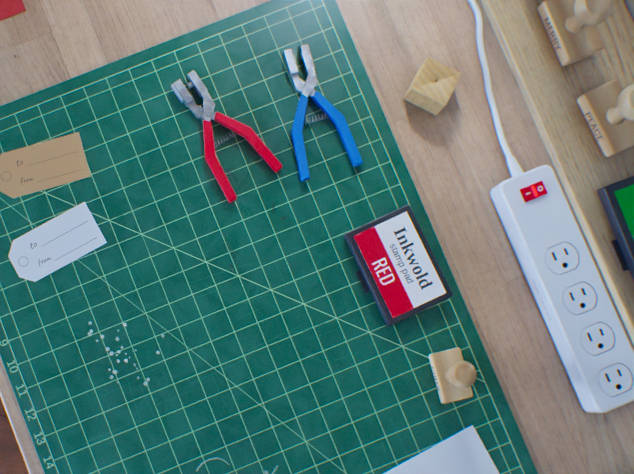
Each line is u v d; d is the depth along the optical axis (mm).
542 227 1092
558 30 823
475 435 1100
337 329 1113
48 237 1123
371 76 1147
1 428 1996
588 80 838
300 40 1148
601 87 818
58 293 1117
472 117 1142
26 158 1133
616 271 821
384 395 1105
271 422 1102
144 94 1142
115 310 1115
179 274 1120
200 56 1146
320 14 1151
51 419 1103
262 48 1147
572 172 829
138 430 1101
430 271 1102
